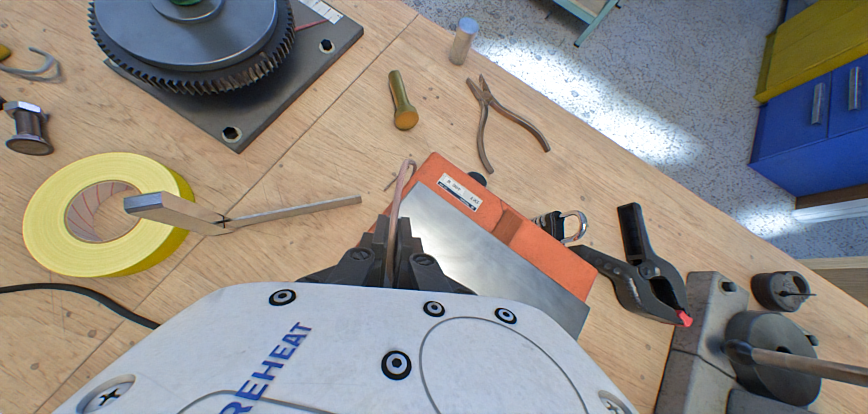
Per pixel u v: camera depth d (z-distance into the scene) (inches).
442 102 13.73
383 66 13.73
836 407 12.71
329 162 11.86
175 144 10.98
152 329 9.05
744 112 72.45
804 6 85.24
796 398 10.31
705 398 10.53
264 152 11.50
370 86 13.28
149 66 8.98
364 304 2.18
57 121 10.48
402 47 14.27
